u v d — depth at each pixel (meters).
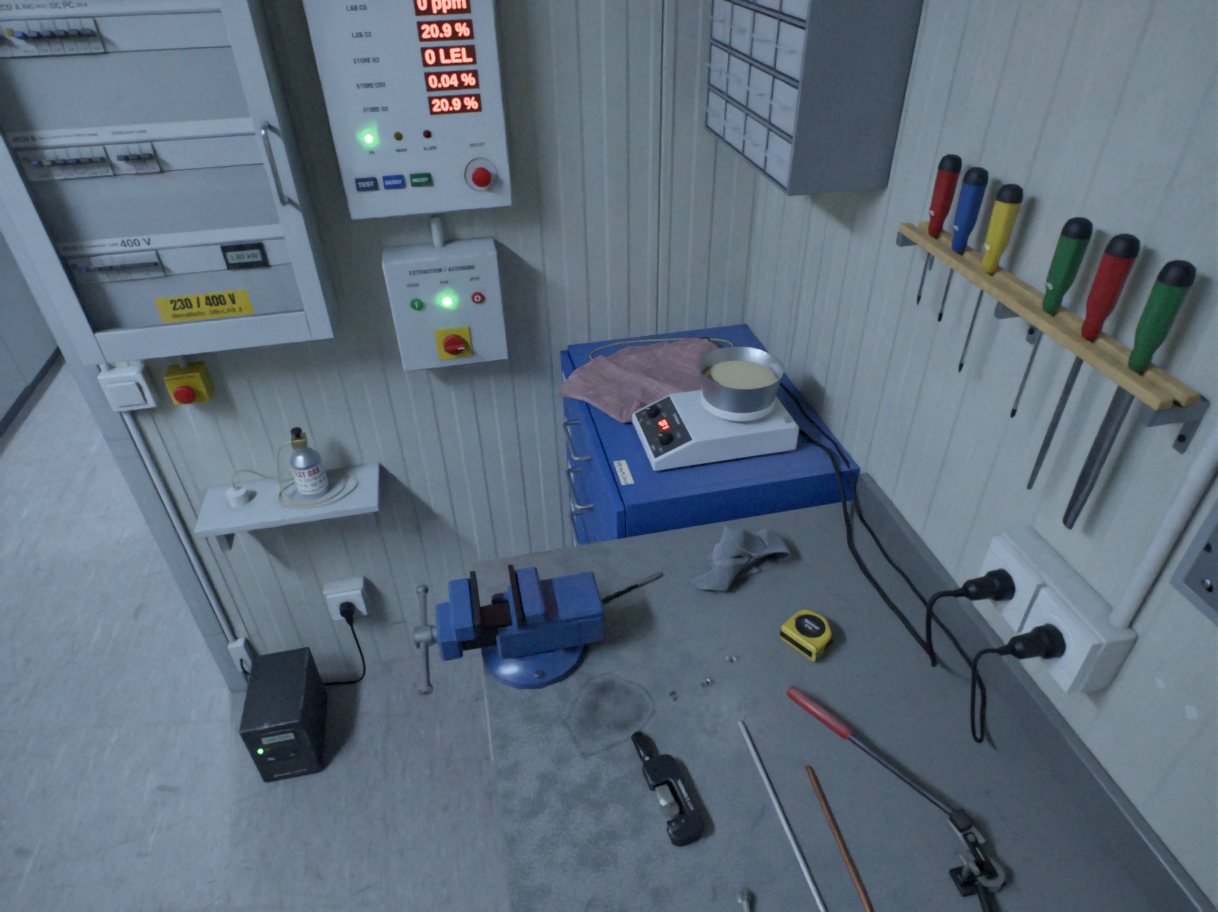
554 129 1.492
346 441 1.788
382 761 1.984
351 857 1.791
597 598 1.084
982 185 0.919
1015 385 0.966
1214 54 0.666
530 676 1.077
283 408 1.705
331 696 2.145
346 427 1.767
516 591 1.058
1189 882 0.806
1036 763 0.980
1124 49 0.750
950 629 1.150
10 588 2.492
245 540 1.885
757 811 0.934
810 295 1.489
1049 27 0.834
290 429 1.738
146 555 2.605
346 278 1.570
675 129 1.543
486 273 1.535
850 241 1.311
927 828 0.915
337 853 1.799
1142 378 0.727
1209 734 0.766
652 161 1.570
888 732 1.018
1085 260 0.832
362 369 1.693
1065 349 0.877
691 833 0.896
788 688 1.075
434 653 2.258
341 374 1.689
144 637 2.322
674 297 1.760
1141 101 0.740
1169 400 0.700
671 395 1.476
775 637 1.147
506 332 1.718
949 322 1.078
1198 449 0.733
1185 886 0.803
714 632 1.156
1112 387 0.821
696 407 1.442
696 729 1.025
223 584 1.947
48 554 2.616
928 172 1.076
